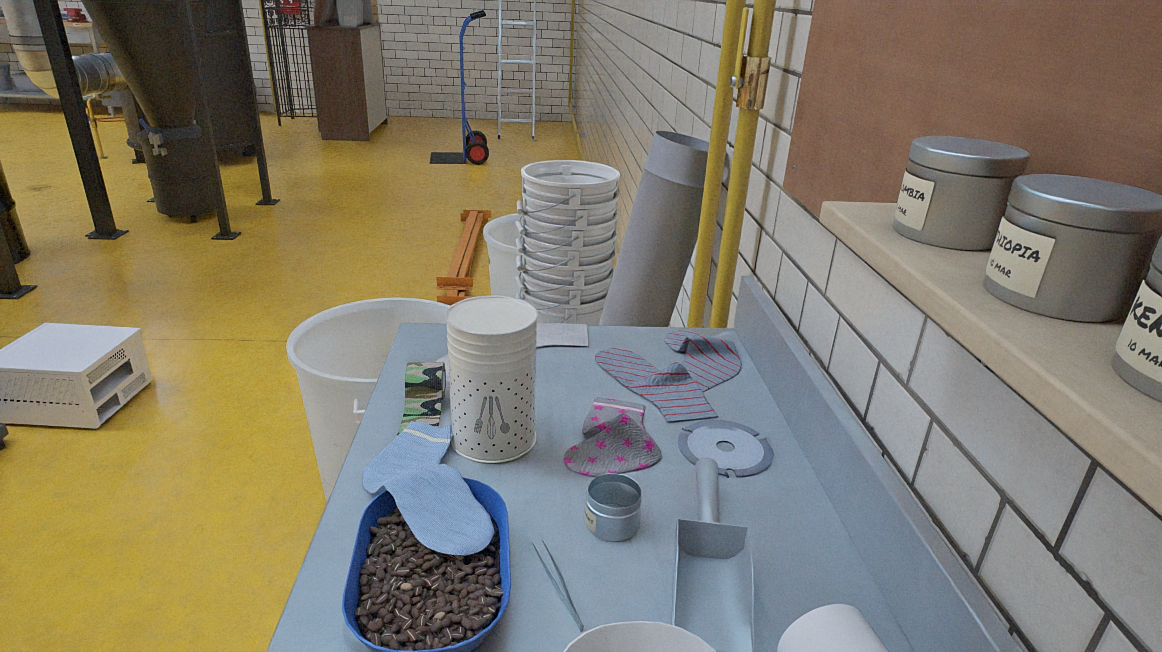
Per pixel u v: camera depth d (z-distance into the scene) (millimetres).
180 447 2333
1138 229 380
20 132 6464
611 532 746
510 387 826
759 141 1278
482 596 652
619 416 896
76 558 1882
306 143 6528
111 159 5710
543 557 727
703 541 727
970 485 646
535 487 828
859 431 781
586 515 762
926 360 722
